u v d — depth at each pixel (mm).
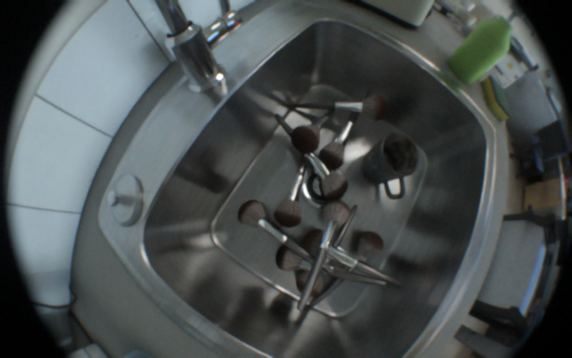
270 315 206
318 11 220
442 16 266
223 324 144
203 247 271
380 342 169
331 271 243
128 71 144
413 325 147
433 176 305
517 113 914
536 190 770
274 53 199
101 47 86
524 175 1081
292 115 364
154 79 192
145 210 156
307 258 255
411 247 261
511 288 272
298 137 263
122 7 73
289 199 297
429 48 213
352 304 288
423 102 254
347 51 268
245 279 265
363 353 168
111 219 153
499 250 478
